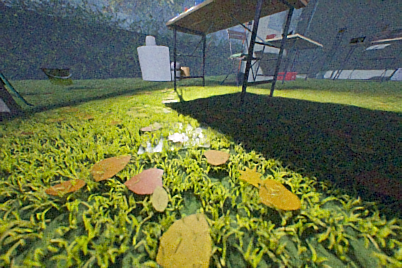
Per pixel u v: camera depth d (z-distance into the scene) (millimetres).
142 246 223
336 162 399
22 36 2402
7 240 236
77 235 238
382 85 2009
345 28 2982
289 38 2039
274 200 278
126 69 3610
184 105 988
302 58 3957
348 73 3371
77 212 275
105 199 278
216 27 1475
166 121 667
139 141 501
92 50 3060
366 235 229
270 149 471
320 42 3595
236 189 326
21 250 223
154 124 649
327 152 477
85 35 2858
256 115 850
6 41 2377
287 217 248
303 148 452
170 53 4221
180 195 305
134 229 245
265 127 610
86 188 328
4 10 2273
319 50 3647
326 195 316
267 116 798
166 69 2690
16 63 2335
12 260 212
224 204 290
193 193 314
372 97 1259
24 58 2502
